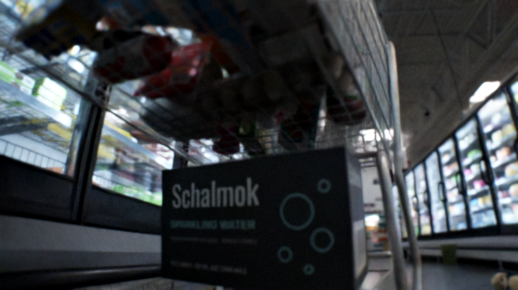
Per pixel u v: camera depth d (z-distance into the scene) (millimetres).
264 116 599
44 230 703
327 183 470
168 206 623
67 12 337
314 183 480
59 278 650
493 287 1843
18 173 672
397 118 802
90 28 371
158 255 1196
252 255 506
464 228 4017
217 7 343
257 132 669
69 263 719
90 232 890
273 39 384
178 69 517
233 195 548
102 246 884
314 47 375
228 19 360
